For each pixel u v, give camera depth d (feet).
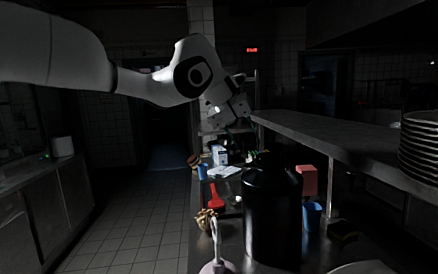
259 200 2.157
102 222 8.692
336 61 18.949
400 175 1.385
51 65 1.052
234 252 2.500
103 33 12.415
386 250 6.342
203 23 8.484
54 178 6.591
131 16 12.388
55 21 1.057
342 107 19.882
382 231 7.164
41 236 5.890
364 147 1.915
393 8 5.610
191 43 1.683
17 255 4.939
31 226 5.493
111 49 12.631
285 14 13.205
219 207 3.350
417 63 14.694
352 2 6.998
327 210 3.081
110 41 12.541
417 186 1.281
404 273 2.091
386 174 1.490
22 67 1.003
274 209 2.124
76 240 7.666
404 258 6.016
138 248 7.065
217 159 5.506
